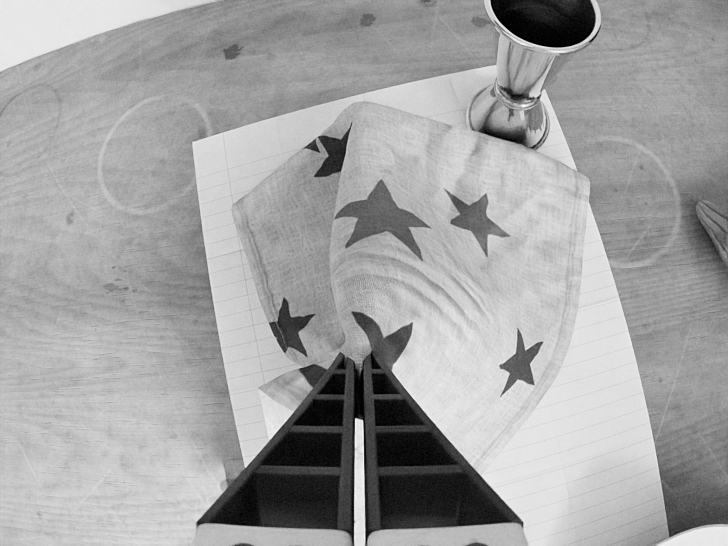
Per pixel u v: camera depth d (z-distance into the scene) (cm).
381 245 17.2
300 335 24.5
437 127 25.2
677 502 21.6
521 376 22.7
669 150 25.4
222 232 27.1
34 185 29.6
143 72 30.3
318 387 11.0
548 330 23.6
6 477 25.7
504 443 23.2
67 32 30.9
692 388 22.8
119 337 26.7
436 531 6.3
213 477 24.6
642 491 22.0
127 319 26.8
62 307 27.5
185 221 27.6
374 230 17.9
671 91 26.1
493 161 24.8
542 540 22.1
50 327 27.3
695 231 24.4
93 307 27.2
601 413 23.1
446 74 27.8
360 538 23.2
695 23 26.9
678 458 22.1
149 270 27.3
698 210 23.6
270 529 6.3
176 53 30.3
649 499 21.8
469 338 18.7
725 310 23.3
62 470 25.5
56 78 31.4
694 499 21.5
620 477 22.3
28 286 28.1
